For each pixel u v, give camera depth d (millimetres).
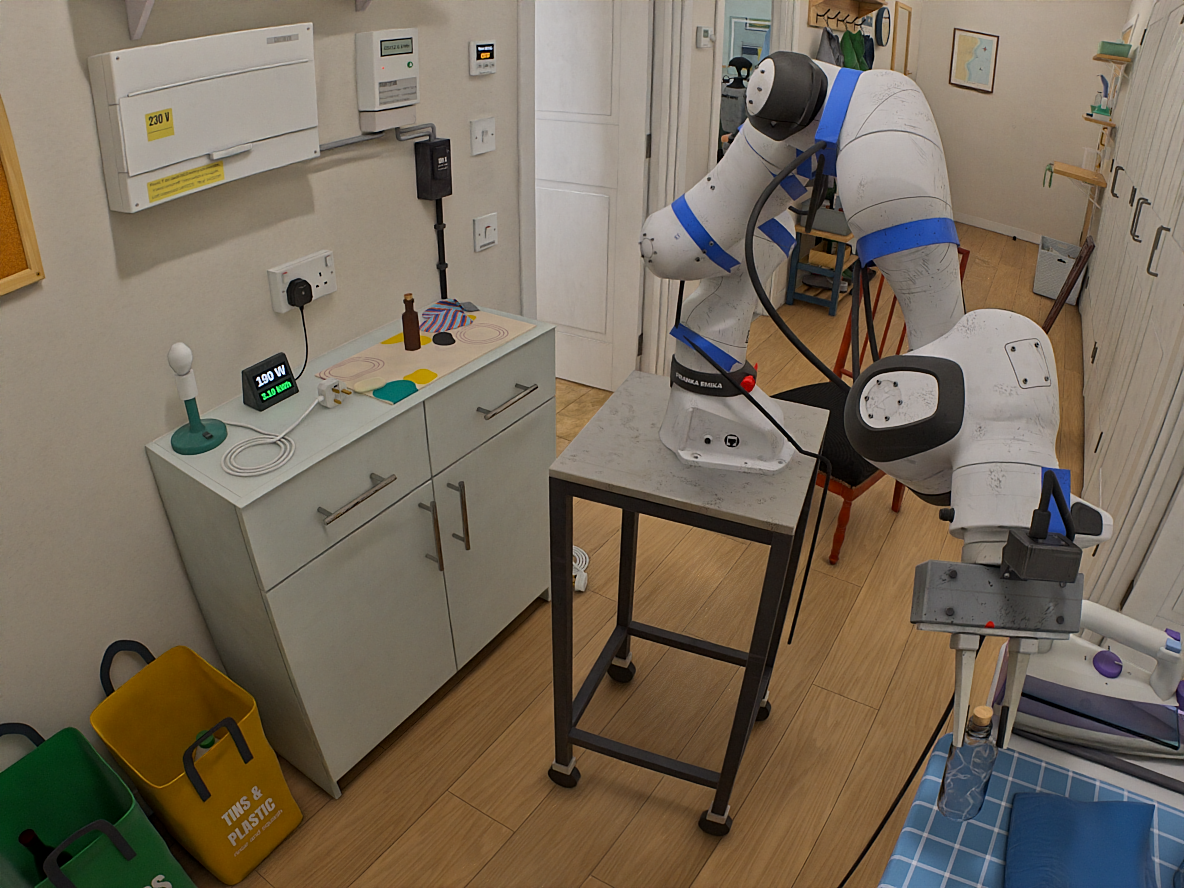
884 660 1947
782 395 2402
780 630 1612
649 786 1632
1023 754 665
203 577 1372
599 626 2072
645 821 1551
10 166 869
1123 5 4657
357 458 1312
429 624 1651
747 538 1100
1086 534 481
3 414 993
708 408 1164
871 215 640
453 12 1541
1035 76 5304
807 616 2102
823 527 2455
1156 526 1671
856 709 1807
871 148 627
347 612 1405
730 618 2100
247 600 1276
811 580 2233
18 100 859
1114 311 2881
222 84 1056
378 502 1393
